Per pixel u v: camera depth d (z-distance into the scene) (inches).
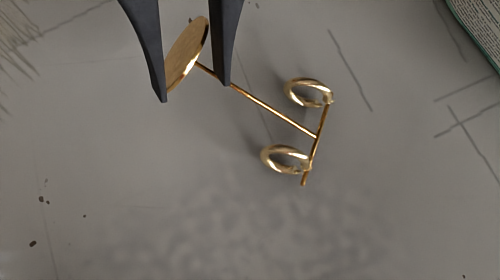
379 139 25.10
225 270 23.38
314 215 24.09
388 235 23.96
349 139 25.06
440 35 26.55
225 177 24.45
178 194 24.20
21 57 25.65
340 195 24.38
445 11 26.90
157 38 22.41
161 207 24.03
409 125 25.31
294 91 25.59
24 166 24.33
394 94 25.69
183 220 23.91
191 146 24.78
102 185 24.21
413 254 23.77
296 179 24.51
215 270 23.39
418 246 23.87
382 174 24.67
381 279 23.46
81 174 24.31
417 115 25.45
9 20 26.12
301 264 23.55
